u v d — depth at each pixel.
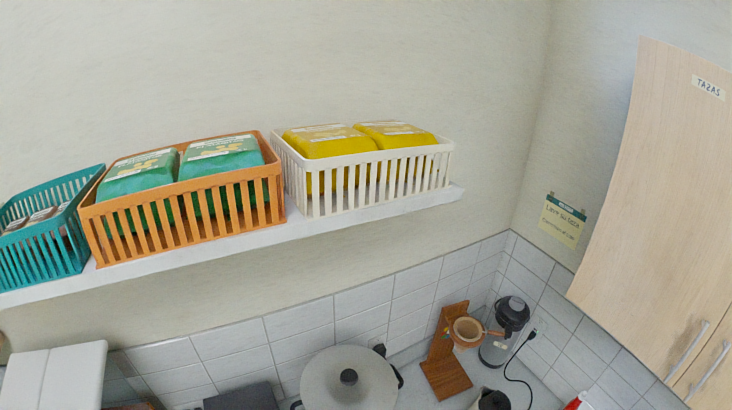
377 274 0.808
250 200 0.323
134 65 0.312
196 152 0.305
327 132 0.393
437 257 0.915
